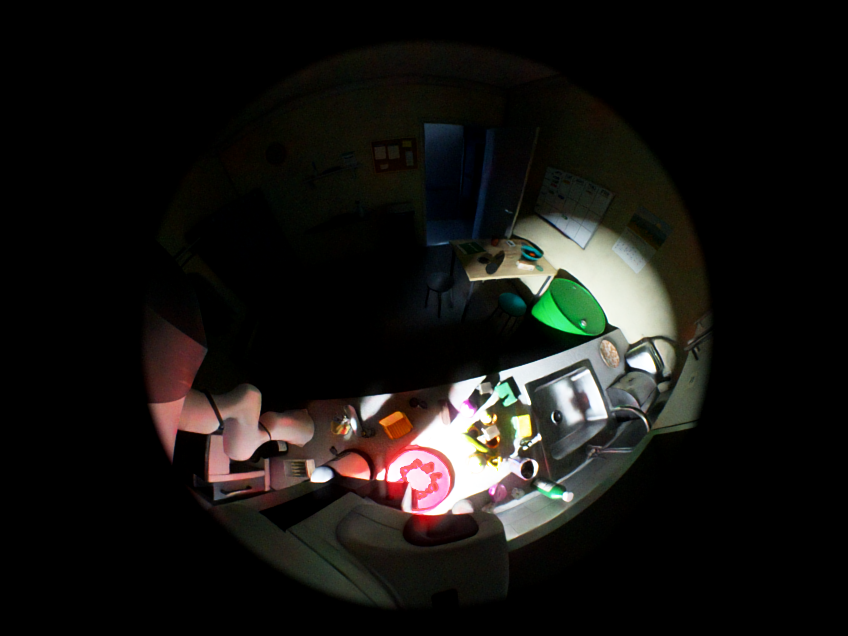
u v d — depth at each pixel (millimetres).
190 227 568
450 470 490
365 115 982
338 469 346
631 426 410
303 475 422
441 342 1815
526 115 818
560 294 1031
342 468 361
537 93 509
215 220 725
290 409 603
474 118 1131
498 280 2376
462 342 1808
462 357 1709
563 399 744
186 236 543
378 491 84
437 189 2994
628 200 465
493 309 2058
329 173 1393
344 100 749
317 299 2260
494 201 1890
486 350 1743
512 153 1178
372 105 890
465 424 592
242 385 313
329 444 534
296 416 516
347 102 782
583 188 773
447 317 2001
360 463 447
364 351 1769
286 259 2124
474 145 3313
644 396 382
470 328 1906
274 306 1906
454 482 461
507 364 1639
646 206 358
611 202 602
